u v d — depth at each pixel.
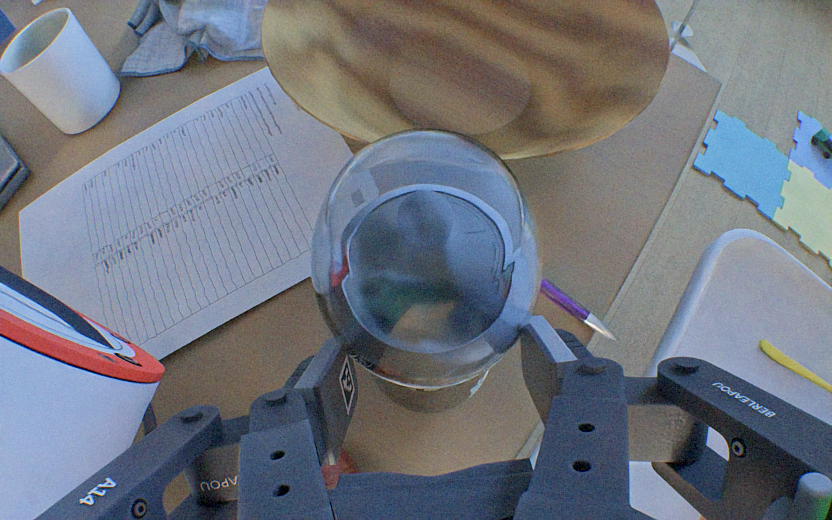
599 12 0.296
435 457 0.236
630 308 1.011
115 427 0.098
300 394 0.092
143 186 0.315
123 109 0.351
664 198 0.294
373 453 0.238
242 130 0.330
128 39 0.394
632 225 0.286
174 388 0.255
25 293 0.097
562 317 0.264
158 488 0.067
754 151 1.170
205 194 0.308
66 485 0.083
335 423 0.106
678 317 0.239
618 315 1.006
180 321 0.271
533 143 0.273
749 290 0.252
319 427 0.098
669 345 0.230
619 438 0.054
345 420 0.116
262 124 0.332
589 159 0.308
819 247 1.038
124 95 0.359
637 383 0.086
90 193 0.316
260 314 0.272
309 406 0.097
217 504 0.084
